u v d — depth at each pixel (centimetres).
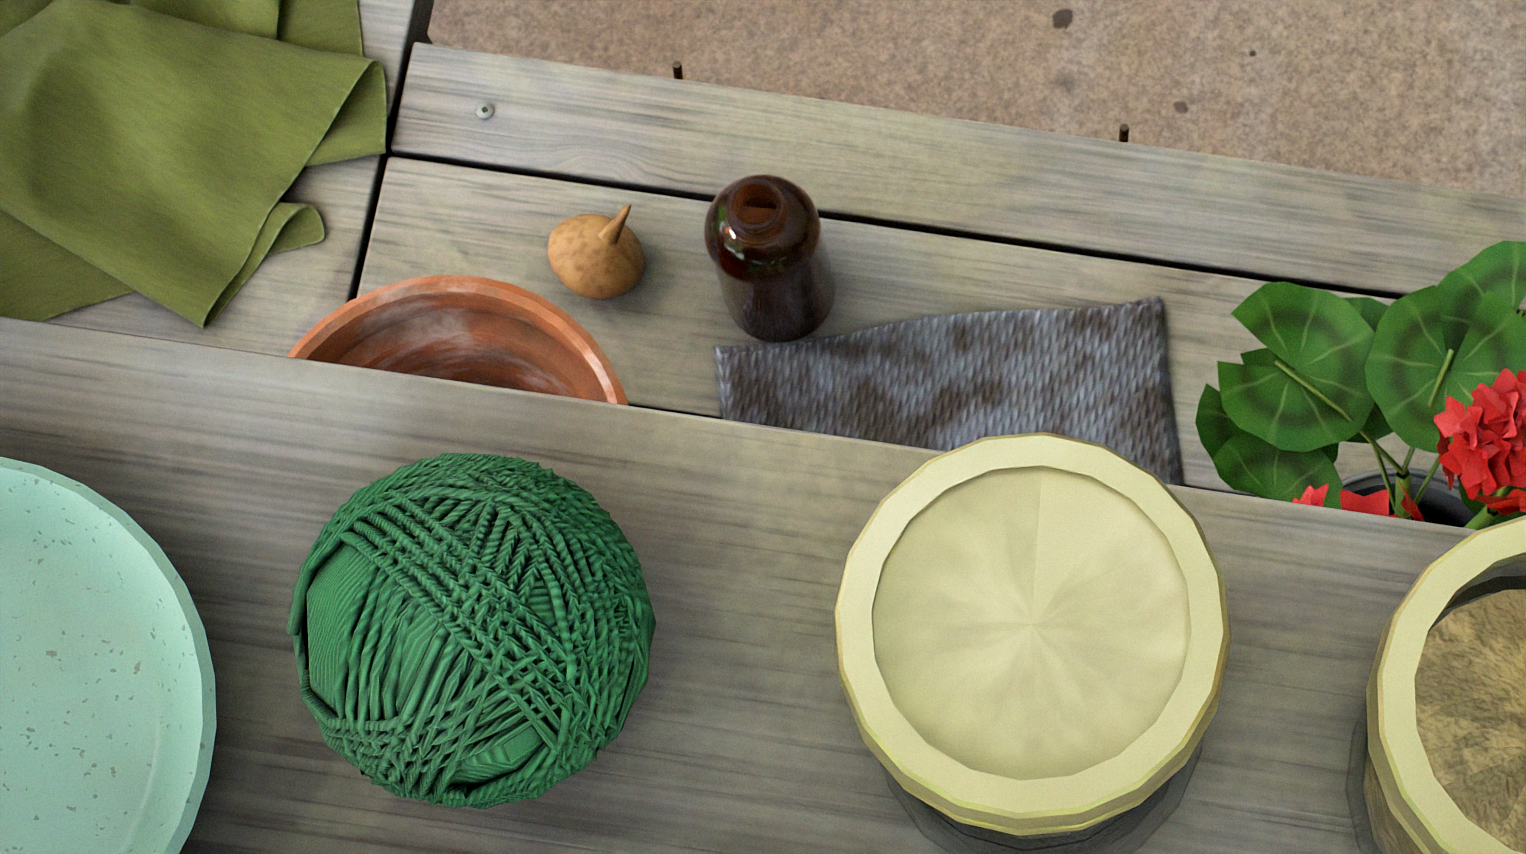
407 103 154.3
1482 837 62.1
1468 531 74.4
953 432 149.2
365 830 72.7
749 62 246.5
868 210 152.5
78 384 75.7
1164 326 150.8
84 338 76.0
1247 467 127.8
